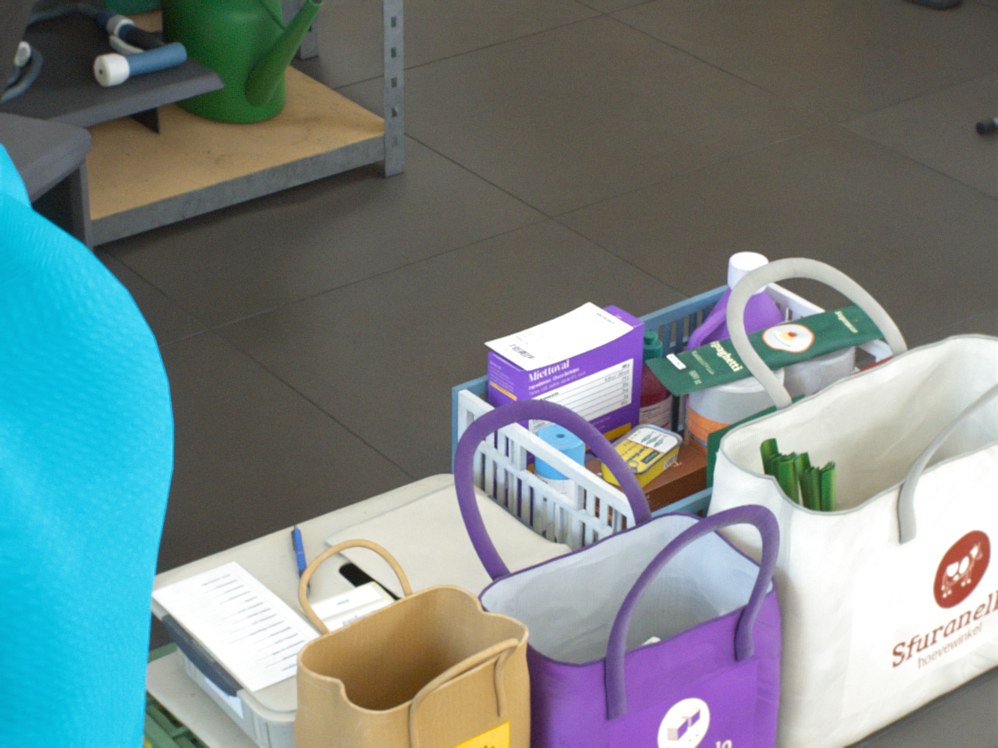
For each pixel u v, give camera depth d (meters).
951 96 4.186
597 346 2.836
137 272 3.585
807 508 2.527
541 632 2.534
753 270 2.723
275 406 3.256
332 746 2.287
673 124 4.070
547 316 3.483
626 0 4.559
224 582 2.615
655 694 2.403
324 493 3.072
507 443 2.850
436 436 3.194
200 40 3.815
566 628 2.557
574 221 3.749
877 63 4.309
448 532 2.696
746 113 4.113
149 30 4.082
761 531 2.343
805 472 2.508
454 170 3.903
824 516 2.457
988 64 4.311
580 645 2.582
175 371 3.334
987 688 2.738
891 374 2.716
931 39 4.410
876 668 2.582
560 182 3.870
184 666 2.634
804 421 2.657
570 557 2.501
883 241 3.703
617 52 4.338
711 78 4.241
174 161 3.742
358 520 2.728
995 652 2.743
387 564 2.639
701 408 2.871
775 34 4.421
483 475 2.919
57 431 0.158
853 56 4.336
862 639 2.545
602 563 2.533
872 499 2.478
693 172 3.908
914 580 2.562
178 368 3.341
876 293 3.556
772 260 3.644
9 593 0.145
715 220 3.758
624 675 2.368
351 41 4.368
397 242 3.680
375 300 3.519
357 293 3.537
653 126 4.062
